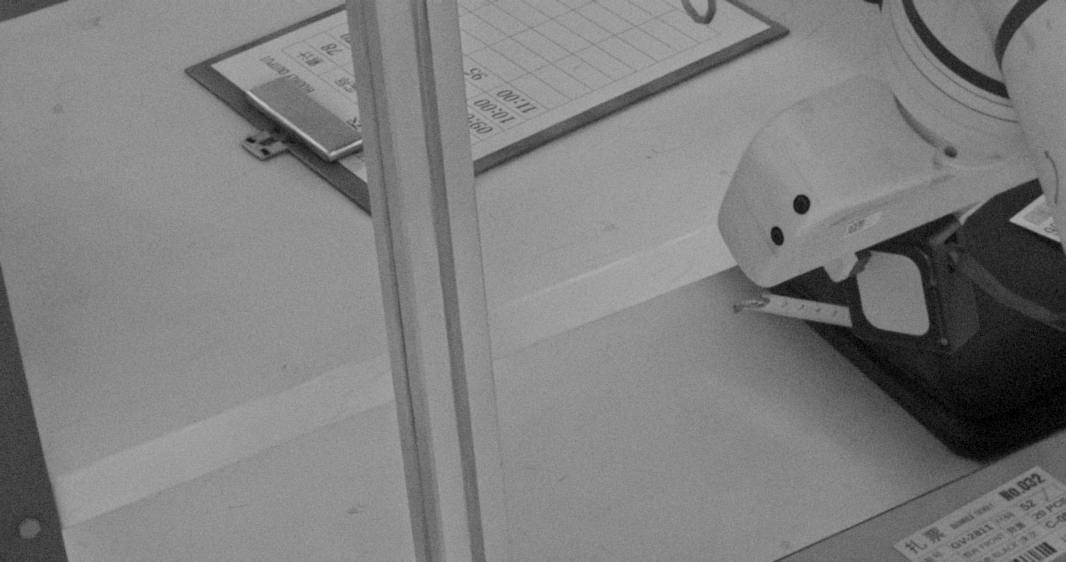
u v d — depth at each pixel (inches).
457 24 47.37
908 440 75.64
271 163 63.42
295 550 73.57
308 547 73.63
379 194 49.63
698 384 78.45
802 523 73.03
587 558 72.47
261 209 61.81
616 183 61.67
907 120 43.45
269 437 56.48
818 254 44.08
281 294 58.94
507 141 63.21
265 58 67.24
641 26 67.24
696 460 75.58
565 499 74.57
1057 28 36.36
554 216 60.72
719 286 82.42
